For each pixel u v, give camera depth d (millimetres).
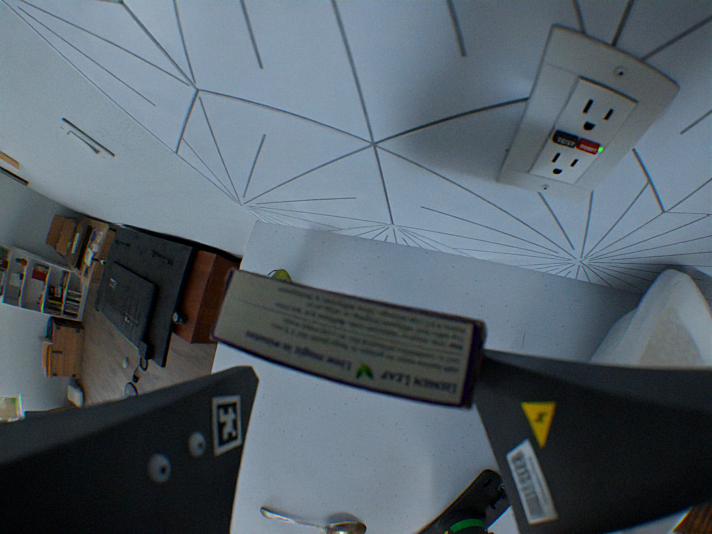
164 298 898
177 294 887
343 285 357
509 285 308
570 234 190
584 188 124
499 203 188
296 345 69
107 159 259
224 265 1005
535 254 257
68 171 364
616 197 121
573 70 62
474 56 81
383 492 262
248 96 135
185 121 168
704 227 80
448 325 69
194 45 91
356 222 317
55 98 106
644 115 57
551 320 282
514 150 121
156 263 969
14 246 1003
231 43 93
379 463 277
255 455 308
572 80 66
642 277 201
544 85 76
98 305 986
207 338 954
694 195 70
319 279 367
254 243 411
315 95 128
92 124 170
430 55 88
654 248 143
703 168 51
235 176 260
